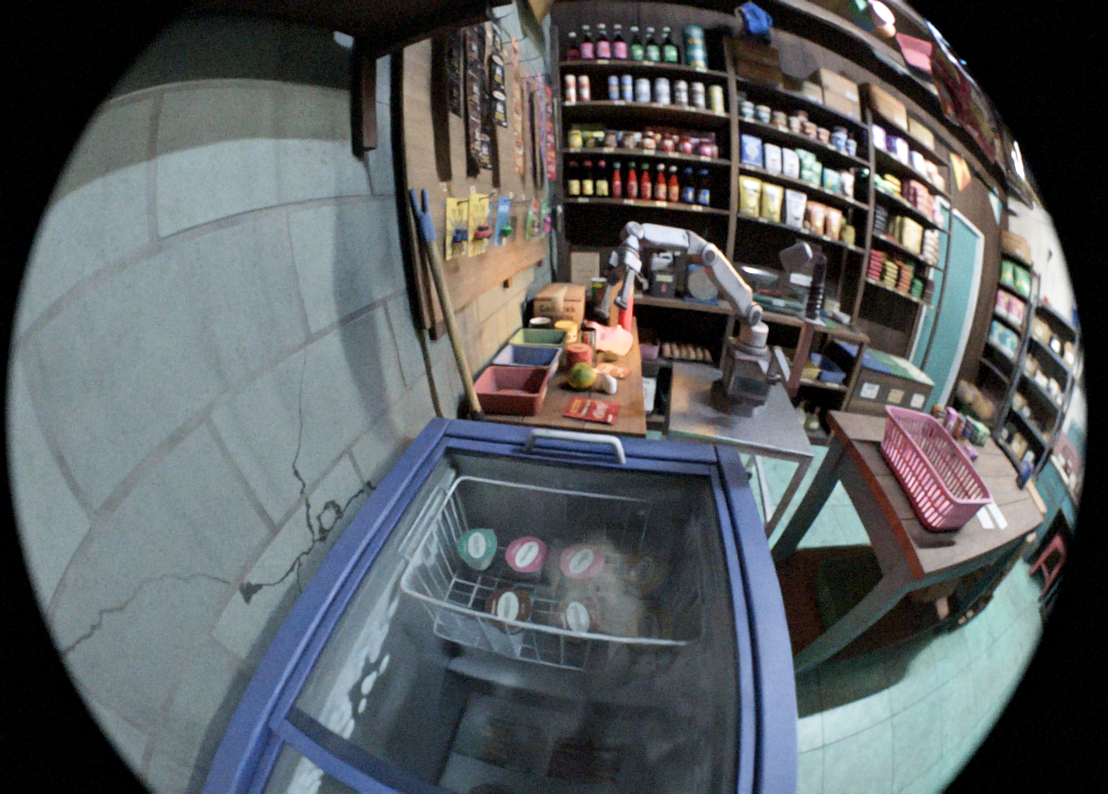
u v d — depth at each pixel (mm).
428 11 198
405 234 531
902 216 1073
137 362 130
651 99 1298
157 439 160
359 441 491
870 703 470
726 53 840
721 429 1009
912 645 549
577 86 1272
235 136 157
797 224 1307
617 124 1439
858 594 744
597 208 1760
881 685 502
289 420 345
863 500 568
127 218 74
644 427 766
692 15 844
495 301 1032
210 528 220
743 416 1062
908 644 566
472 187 685
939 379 1545
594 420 797
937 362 1492
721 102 1051
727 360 1105
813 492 806
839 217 1181
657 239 734
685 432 1013
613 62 1042
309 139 261
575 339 1229
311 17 116
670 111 1187
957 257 955
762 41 673
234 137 156
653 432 1987
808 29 564
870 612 415
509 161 881
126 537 108
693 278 1489
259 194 226
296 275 322
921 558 297
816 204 1199
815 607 772
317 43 174
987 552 201
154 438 156
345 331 432
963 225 761
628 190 1465
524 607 463
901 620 572
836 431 677
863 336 1310
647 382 1885
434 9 196
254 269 256
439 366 736
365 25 185
